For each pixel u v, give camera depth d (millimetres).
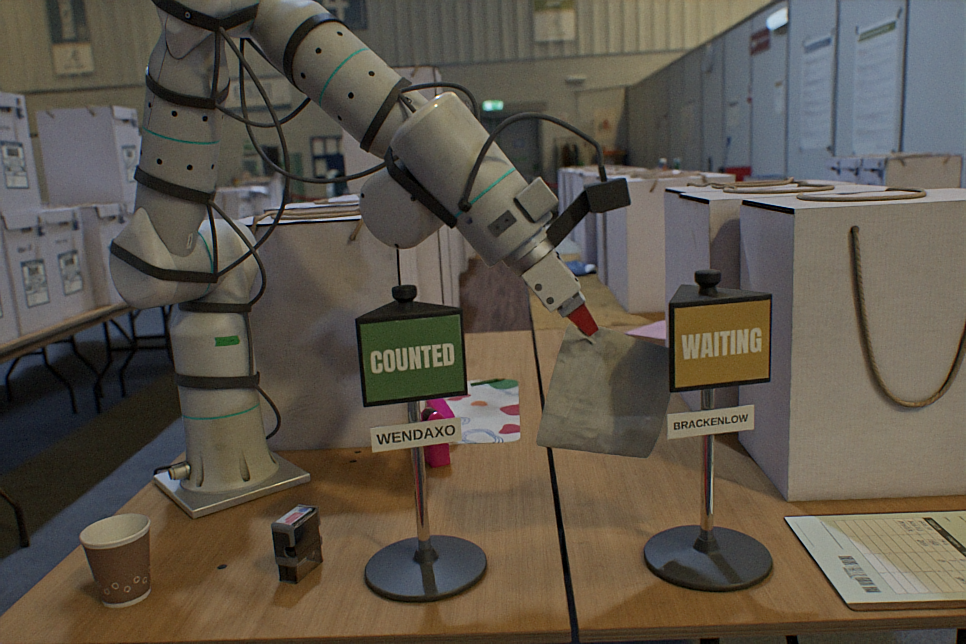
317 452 1413
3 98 2647
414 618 876
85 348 5903
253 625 880
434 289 2217
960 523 1007
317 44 998
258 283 1367
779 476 1138
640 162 14288
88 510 2955
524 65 15407
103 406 4332
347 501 1197
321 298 1369
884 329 1050
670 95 11392
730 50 8261
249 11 1015
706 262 1342
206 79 1024
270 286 1367
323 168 15936
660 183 2393
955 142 4178
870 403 1072
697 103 9809
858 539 983
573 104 15531
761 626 833
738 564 926
